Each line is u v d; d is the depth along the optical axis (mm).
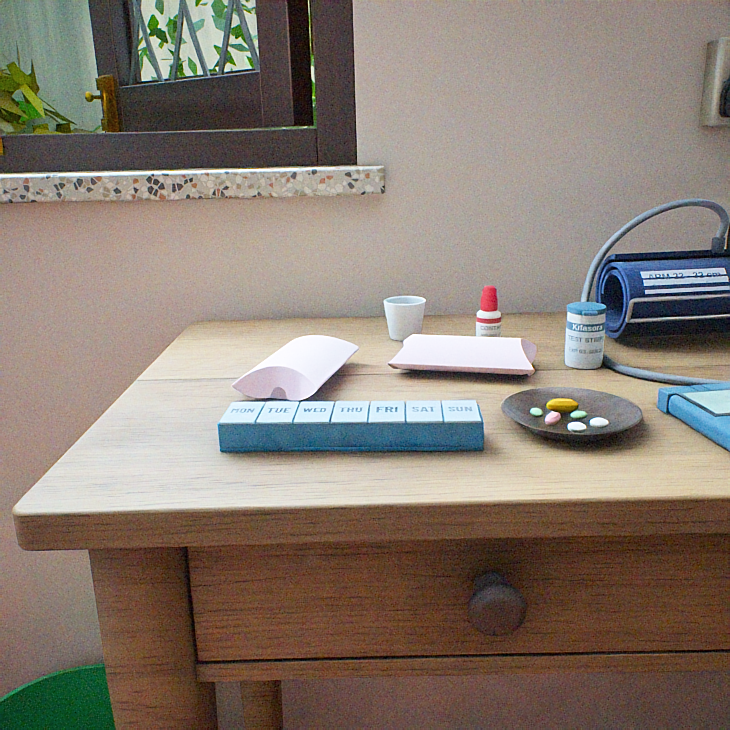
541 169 828
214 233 847
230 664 477
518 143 819
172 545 411
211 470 452
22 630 999
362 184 802
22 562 969
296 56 900
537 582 460
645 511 406
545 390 546
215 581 459
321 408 488
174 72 1055
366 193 806
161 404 571
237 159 915
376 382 610
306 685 1027
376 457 464
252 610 465
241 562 455
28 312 873
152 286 864
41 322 876
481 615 429
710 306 674
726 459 449
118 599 455
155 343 884
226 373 645
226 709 1038
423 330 773
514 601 428
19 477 934
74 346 885
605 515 406
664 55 794
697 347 685
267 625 468
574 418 508
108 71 1132
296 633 470
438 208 839
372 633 470
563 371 625
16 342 883
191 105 1029
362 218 842
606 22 785
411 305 719
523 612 432
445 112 810
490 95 805
